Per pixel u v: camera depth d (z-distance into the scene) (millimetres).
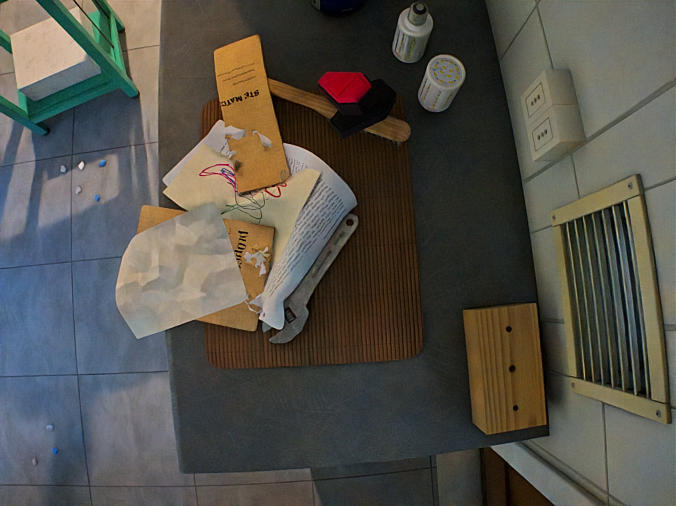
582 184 479
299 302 606
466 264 630
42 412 1462
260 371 611
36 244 1539
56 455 1443
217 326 616
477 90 663
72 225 1548
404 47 628
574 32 449
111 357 1490
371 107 580
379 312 619
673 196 334
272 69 666
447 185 644
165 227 630
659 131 342
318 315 618
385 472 1446
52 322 1504
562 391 559
